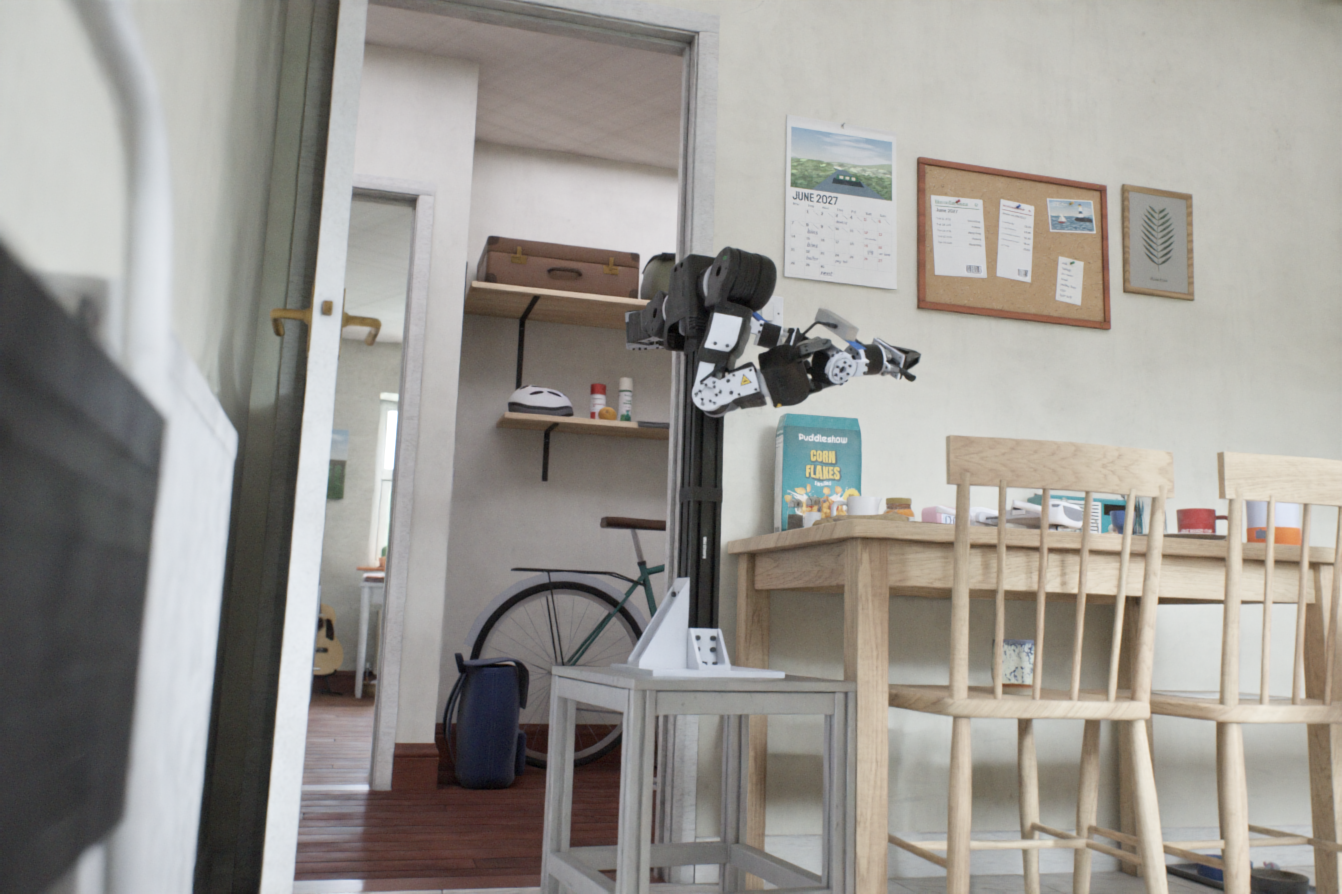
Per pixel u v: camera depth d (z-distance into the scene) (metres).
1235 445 3.139
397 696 3.785
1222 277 3.213
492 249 4.431
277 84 2.505
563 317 4.788
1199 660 3.004
